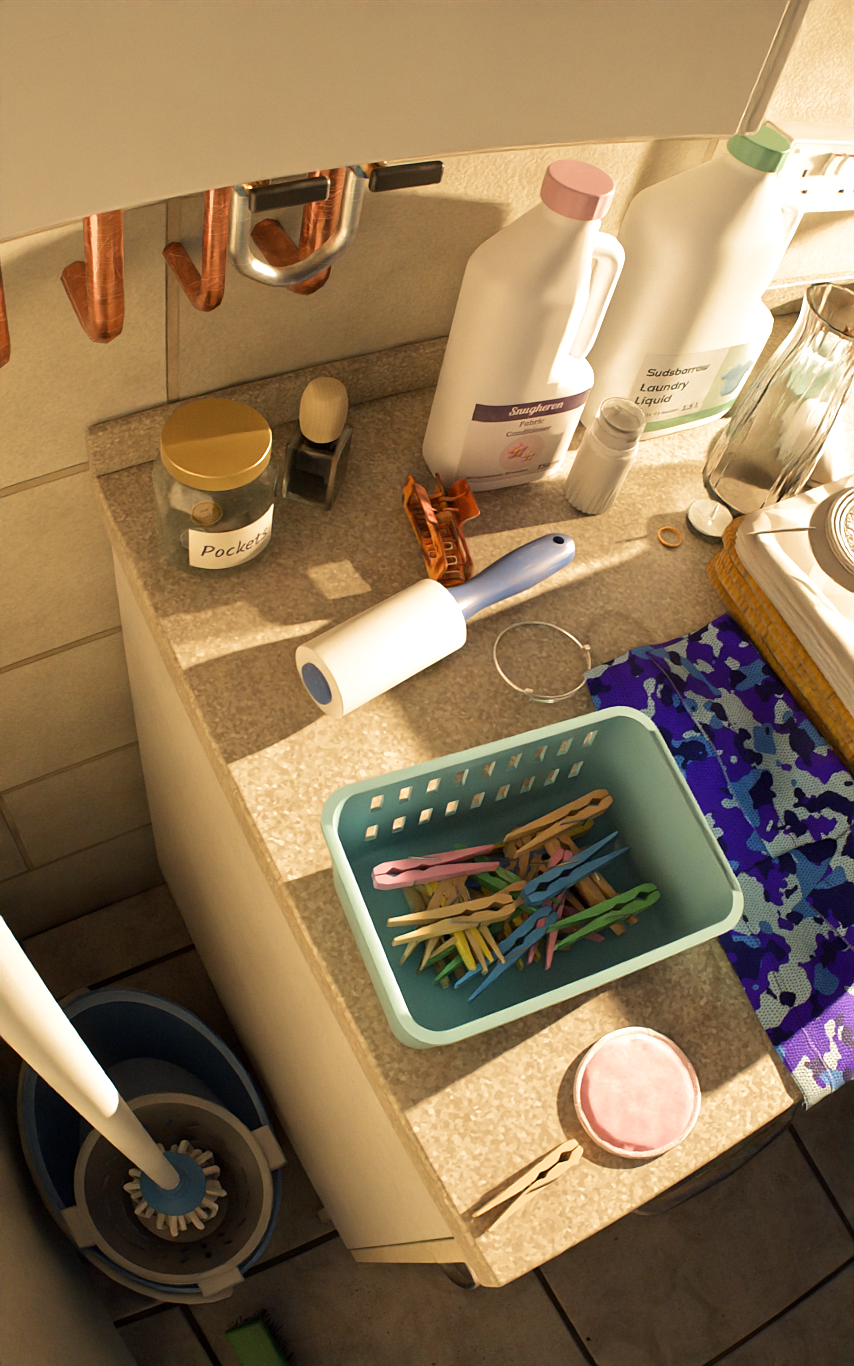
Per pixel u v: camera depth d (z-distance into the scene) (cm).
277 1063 101.1
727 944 63.5
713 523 81.3
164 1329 119.6
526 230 61.9
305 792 64.9
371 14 24.2
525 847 60.4
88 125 23.3
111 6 20.3
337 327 75.9
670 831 61.3
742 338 79.1
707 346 77.8
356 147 28.4
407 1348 124.0
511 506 79.8
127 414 72.6
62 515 77.9
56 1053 34.2
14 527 76.1
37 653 90.8
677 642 75.5
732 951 63.4
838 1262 137.9
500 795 64.5
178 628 69.2
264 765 65.3
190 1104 110.4
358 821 58.9
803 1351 129.8
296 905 61.2
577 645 74.2
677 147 74.7
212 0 21.6
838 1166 146.3
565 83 29.5
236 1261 102.1
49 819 117.9
